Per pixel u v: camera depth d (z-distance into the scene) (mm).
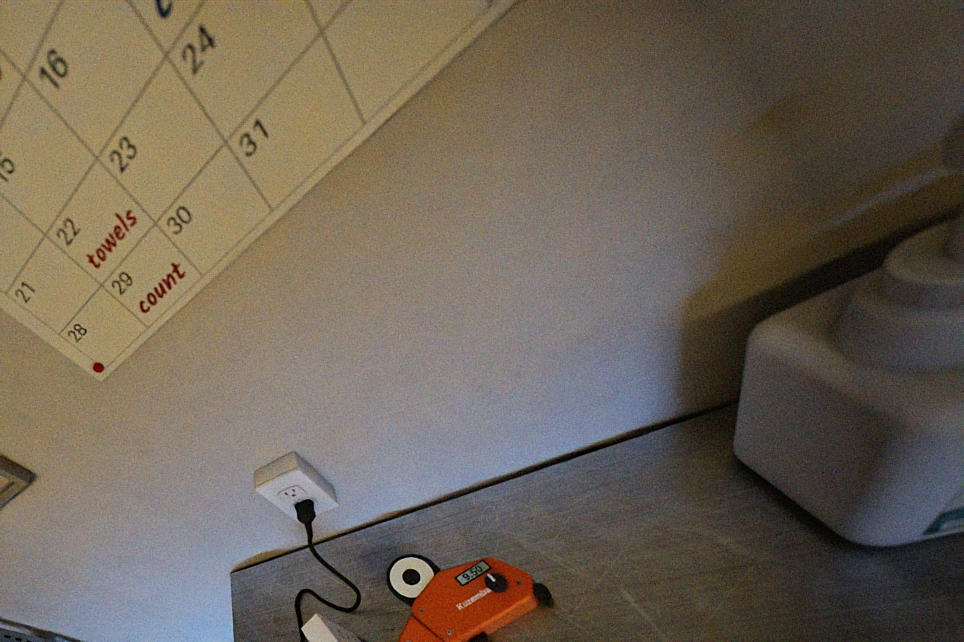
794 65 247
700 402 454
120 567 879
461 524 573
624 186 299
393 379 448
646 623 407
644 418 477
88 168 302
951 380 233
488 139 281
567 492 503
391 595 595
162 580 925
